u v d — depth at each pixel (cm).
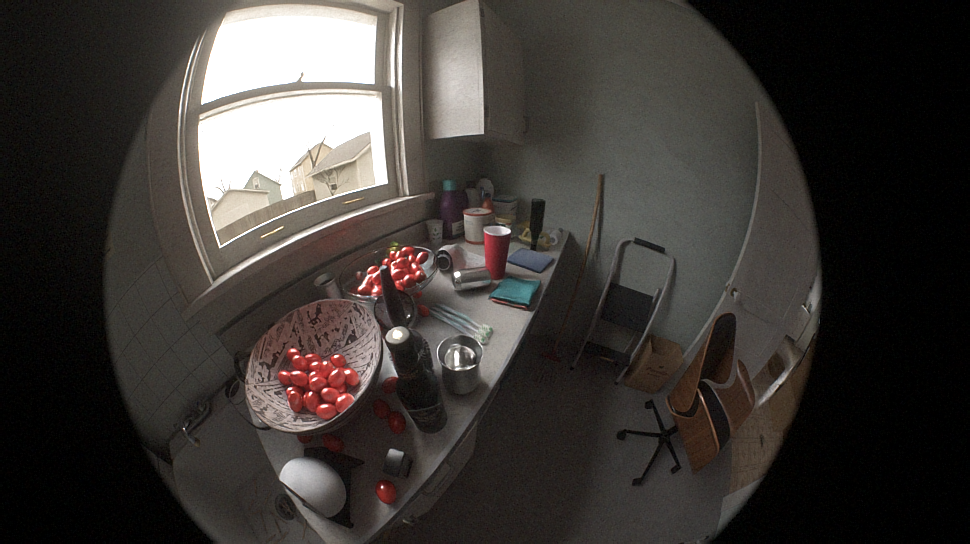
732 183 32.4
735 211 37.1
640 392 101.8
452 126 68.7
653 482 43.6
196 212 19.9
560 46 53.3
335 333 41.0
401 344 17.7
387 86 55.3
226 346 32.3
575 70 59.6
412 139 72.0
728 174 32.4
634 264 96.6
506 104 68.5
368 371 35.3
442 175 98.3
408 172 77.3
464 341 35.9
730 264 49.5
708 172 42.8
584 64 54.4
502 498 64.9
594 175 88.8
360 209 68.0
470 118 63.4
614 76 49.7
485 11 31.6
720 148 29.3
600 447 78.7
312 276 56.1
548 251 88.1
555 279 133.9
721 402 34.3
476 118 62.3
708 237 57.4
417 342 31.7
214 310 27.8
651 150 61.7
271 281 44.0
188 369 17.8
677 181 59.5
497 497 65.7
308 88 32.9
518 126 84.8
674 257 77.7
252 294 38.9
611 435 83.0
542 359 141.9
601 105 64.9
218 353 29.1
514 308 56.5
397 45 43.8
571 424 96.7
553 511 53.1
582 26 36.5
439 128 71.9
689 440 30.5
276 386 26.5
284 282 48.0
